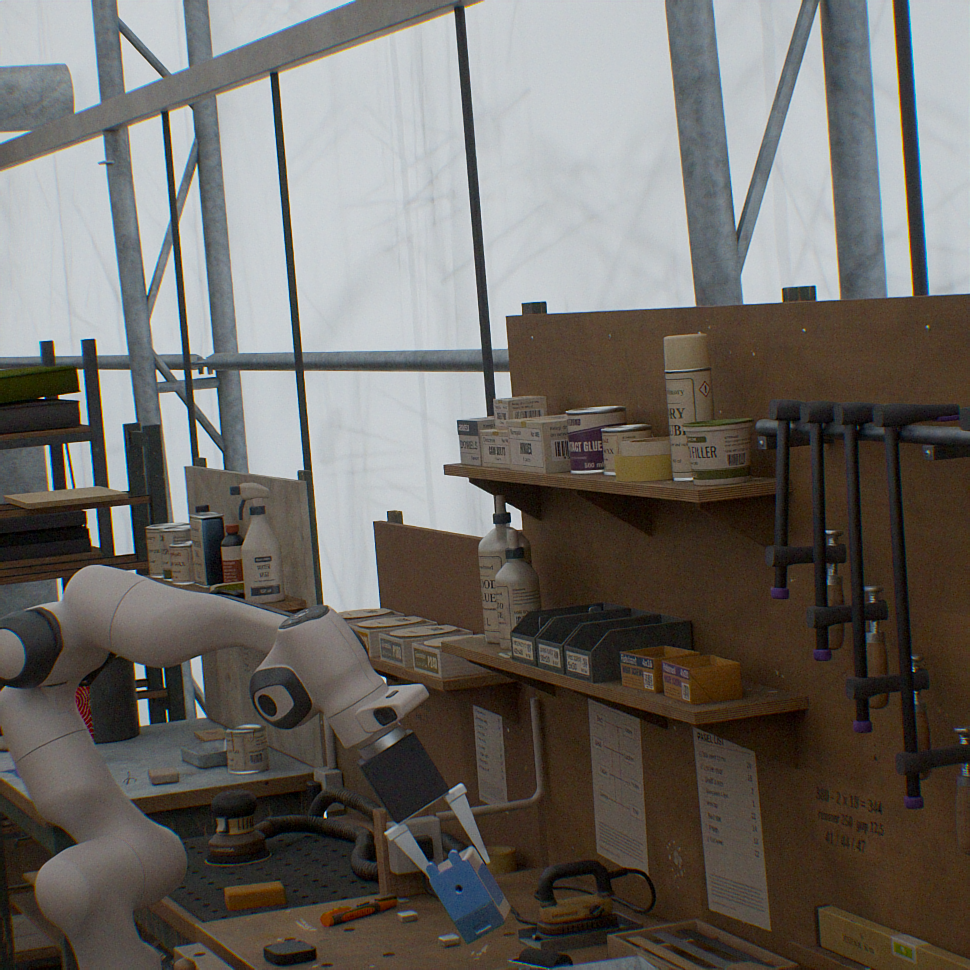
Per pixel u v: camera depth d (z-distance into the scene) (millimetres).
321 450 7131
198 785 5996
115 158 7595
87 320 9589
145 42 8416
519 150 5627
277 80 6118
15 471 8709
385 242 6485
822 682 3742
